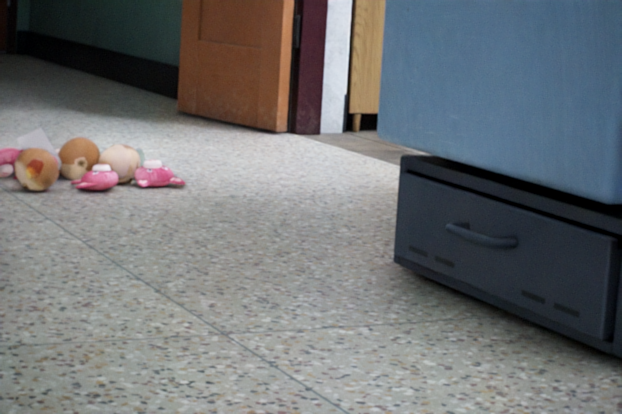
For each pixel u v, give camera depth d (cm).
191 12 394.0
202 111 392.3
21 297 181.7
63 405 139.5
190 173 294.6
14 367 151.0
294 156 329.6
